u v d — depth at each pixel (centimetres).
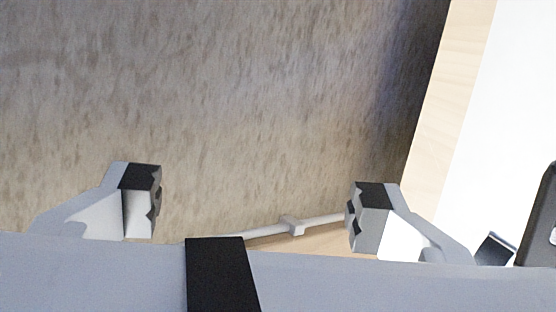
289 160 27.3
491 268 10.8
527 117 24.1
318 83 26.8
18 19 16.0
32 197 18.4
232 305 8.4
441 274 10.3
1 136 16.9
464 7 26.5
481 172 26.1
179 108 21.4
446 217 27.8
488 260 25.1
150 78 20.0
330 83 27.4
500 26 24.9
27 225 18.6
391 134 33.3
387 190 14.7
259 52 23.3
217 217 25.2
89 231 12.6
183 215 23.6
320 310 9.1
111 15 18.1
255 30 22.7
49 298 8.5
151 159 21.4
